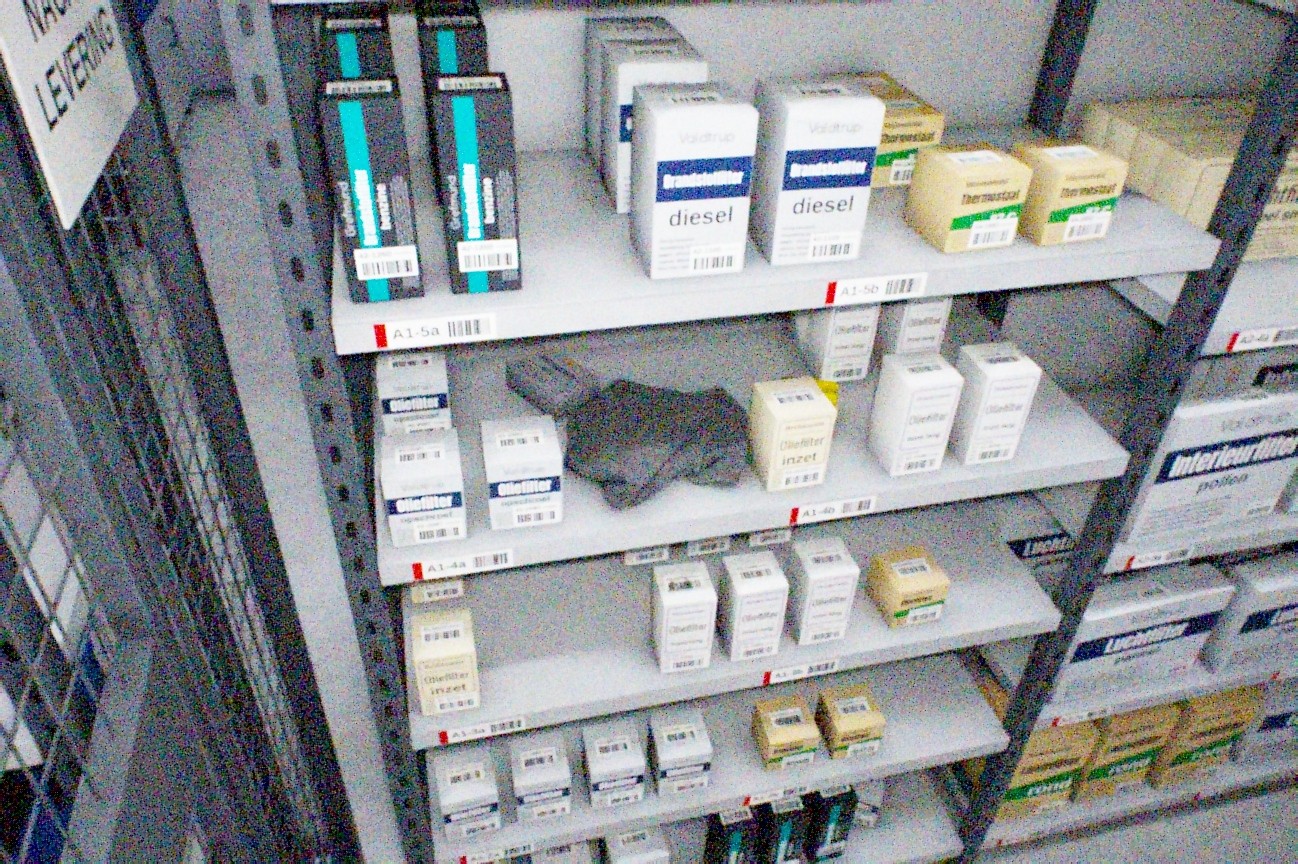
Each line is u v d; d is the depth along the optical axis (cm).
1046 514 167.0
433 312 86.8
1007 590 144.2
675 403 121.5
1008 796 176.5
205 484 104.6
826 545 131.3
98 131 75.7
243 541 128.5
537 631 134.8
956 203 96.6
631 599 140.3
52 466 65.8
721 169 88.0
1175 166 119.5
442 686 120.2
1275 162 99.8
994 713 176.3
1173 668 164.1
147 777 70.9
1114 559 135.3
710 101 87.5
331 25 95.2
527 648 132.3
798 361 138.3
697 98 88.1
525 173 114.1
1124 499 127.4
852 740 151.8
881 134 109.8
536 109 117.5
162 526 113.1
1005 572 147.3
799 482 114.7
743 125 85.9
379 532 106.7
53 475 66.3
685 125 84.7
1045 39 128.6
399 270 86.7
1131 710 162.7
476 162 82.4
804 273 95.4
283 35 103.2
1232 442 129.8
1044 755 170.3
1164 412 118.9
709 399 122.4
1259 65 139.3
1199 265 106.0
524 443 105.0
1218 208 104.9
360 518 98.2
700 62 97.8
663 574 125.8
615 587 142.1
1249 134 99.9
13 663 73.1
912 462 116.8
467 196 84.1
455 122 80.1
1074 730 170.8
